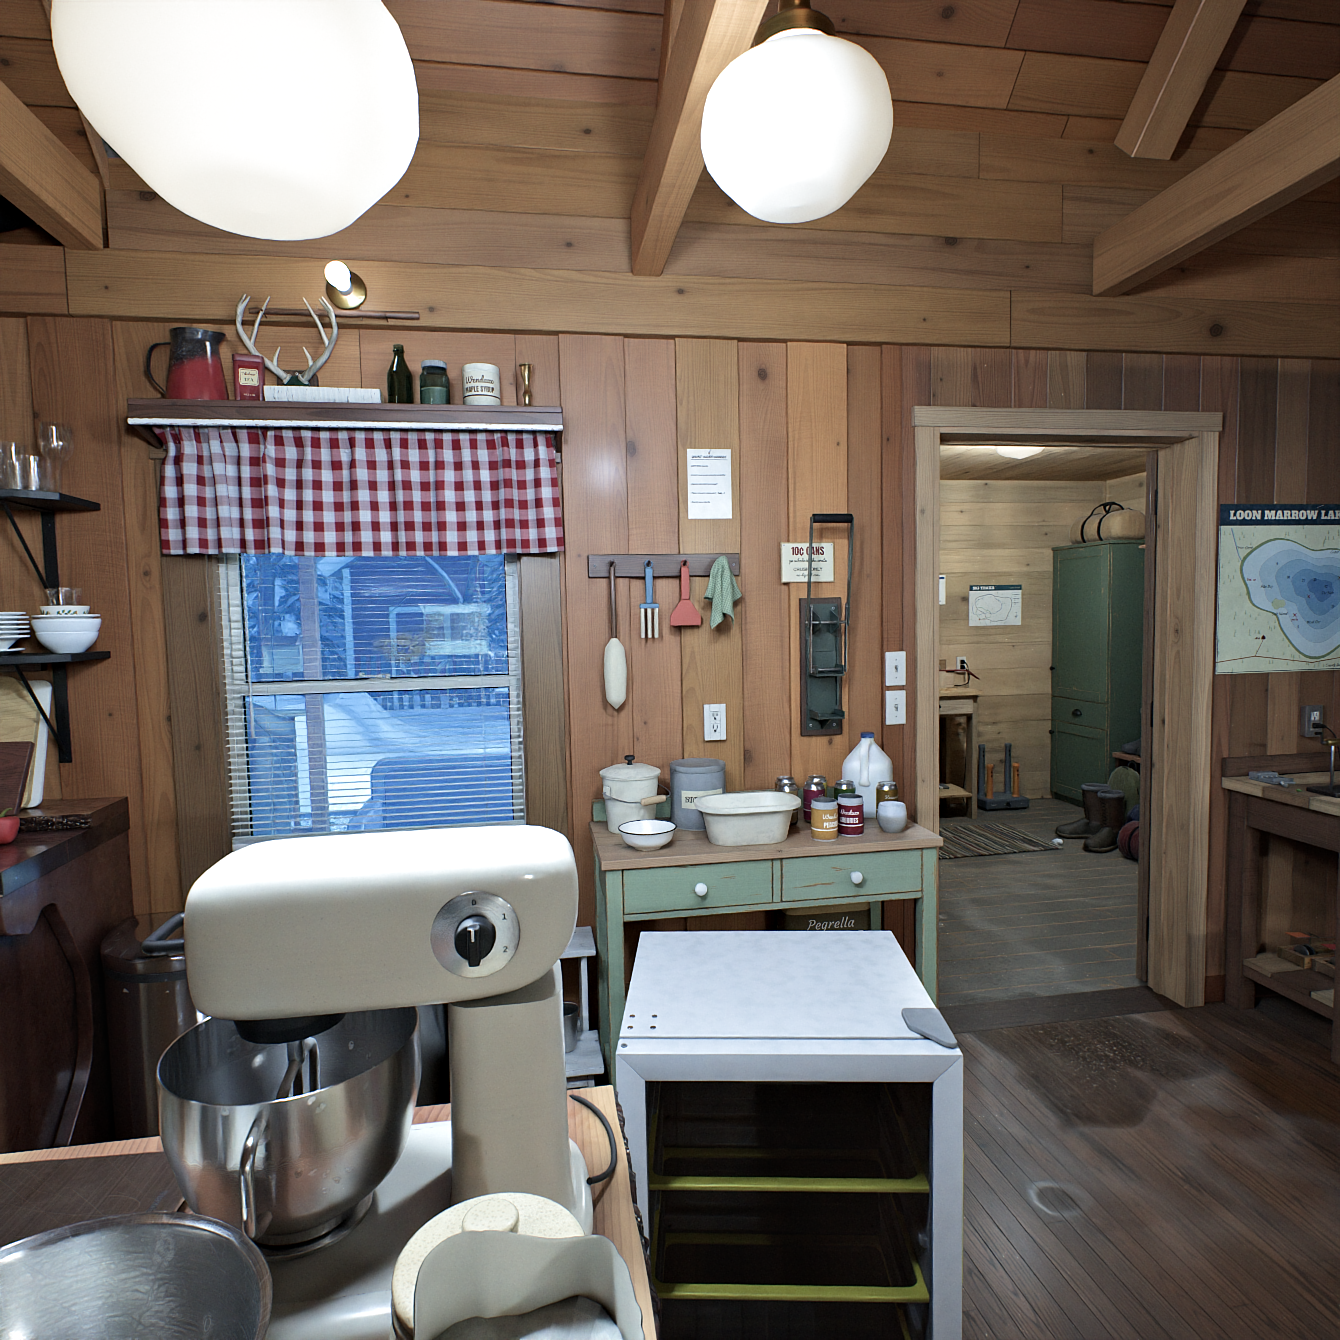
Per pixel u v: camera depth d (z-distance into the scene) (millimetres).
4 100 1867
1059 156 2768
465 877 660
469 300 2462
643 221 2279
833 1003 1309
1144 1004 3079
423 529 2459
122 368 2366
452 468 2440
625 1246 715
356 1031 803
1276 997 3113
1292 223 2927
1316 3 2571
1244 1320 1717
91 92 611
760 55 1058
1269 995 3130
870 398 2735
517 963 672
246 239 2380
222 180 647
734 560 2658
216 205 683
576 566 2596
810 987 1367
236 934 632
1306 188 2087
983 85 2616
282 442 2356
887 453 2738
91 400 2342
